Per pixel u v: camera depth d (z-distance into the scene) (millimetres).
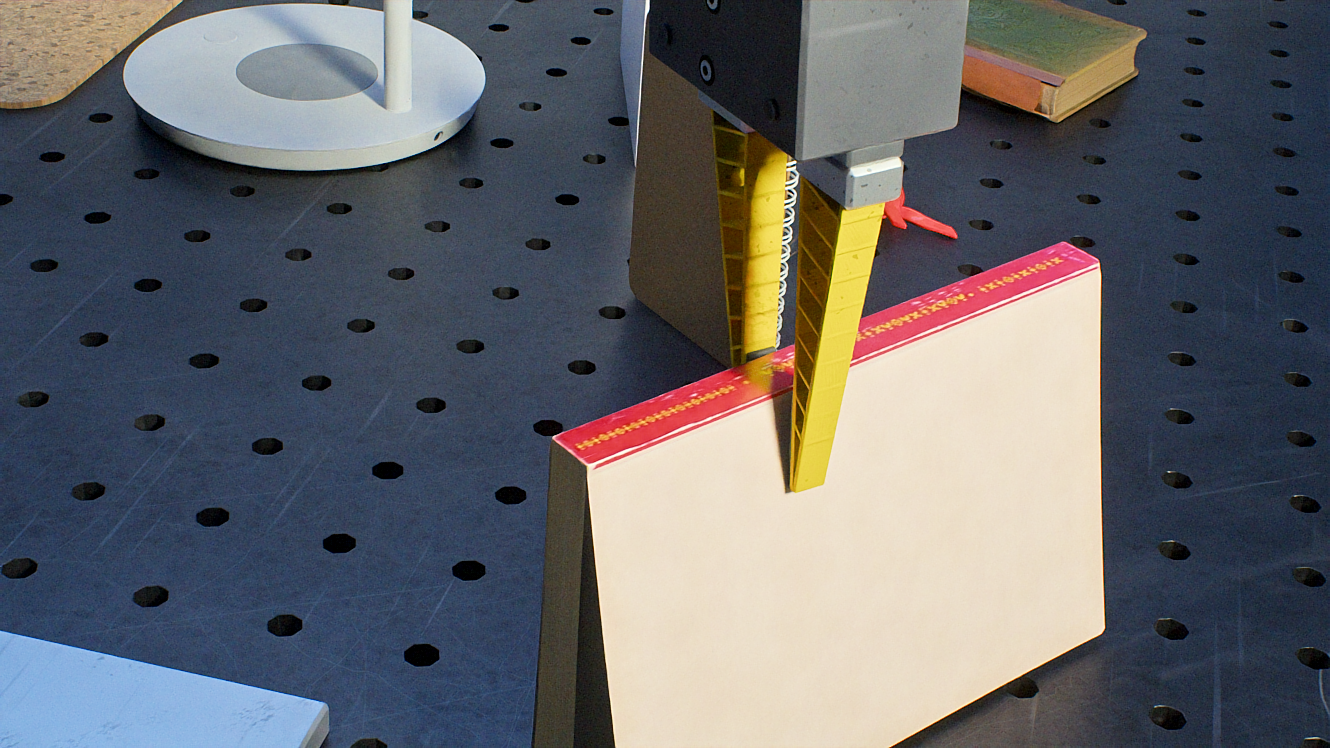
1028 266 647
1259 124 1110
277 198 954
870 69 488
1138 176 1041
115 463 758
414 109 1015
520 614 696
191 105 998
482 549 727
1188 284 942
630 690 563
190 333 843
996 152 1055
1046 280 639
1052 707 673
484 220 949
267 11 1109
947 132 1073
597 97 1082
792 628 601
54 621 676
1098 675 689
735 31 504
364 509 743
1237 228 996
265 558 714
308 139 976
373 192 967
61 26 1105
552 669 581
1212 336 900
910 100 499
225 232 921
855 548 611
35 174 958
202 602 690
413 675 665
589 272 912
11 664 637
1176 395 854
